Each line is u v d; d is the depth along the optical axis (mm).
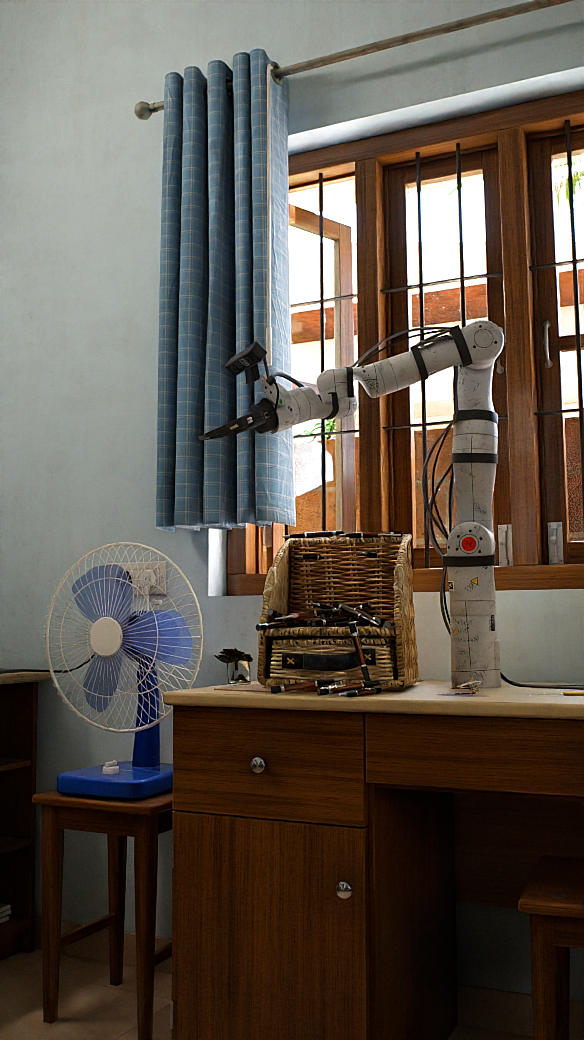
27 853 2536
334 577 1990
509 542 2274
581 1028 1936
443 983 1960
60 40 2848
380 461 2365
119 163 2699
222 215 2387
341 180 2586
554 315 2284
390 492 2404
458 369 2006
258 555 2546
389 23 2375
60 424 2693
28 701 2584
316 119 2437
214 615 2418
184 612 2456
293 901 1662
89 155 2750
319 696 1672
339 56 2308
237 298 2315
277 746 1705
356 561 1975
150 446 2554
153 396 2566
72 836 2536
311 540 2005
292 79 2481
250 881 1701
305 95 2459
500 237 2361
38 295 2778
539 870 1662
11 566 2718
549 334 2285
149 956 1969
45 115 2841
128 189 2676
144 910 1974
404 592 1864
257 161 2316
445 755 1574
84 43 2805
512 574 2196
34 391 2747
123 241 2664
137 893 1984
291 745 1694
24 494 2724
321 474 2452
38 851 2579
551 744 1503
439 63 2305
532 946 1485
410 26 2349
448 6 2310
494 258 2363
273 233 2310
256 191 2308
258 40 2539
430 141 2392
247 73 2369
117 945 2285
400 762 1606
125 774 2103
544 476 2249
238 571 2503
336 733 1660
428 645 2172
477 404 1958
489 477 1941
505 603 2106
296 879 1664
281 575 1953
